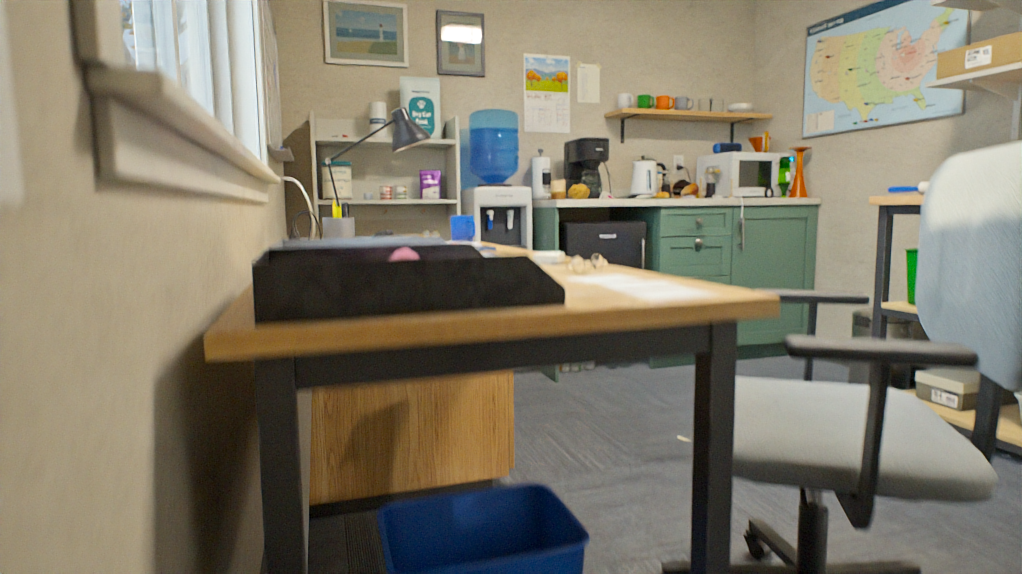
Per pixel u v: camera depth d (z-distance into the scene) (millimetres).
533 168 3342
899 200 2337
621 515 1719
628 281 958
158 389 573
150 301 560
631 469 2021
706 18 3725
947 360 833
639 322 729
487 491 1053
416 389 1754
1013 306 897
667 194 3126
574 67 3506
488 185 3152
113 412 449
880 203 2416
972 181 1049
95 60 413
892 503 1770
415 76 3246
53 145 367
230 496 959
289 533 661
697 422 839
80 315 396
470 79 3335
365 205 3228
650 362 3276
